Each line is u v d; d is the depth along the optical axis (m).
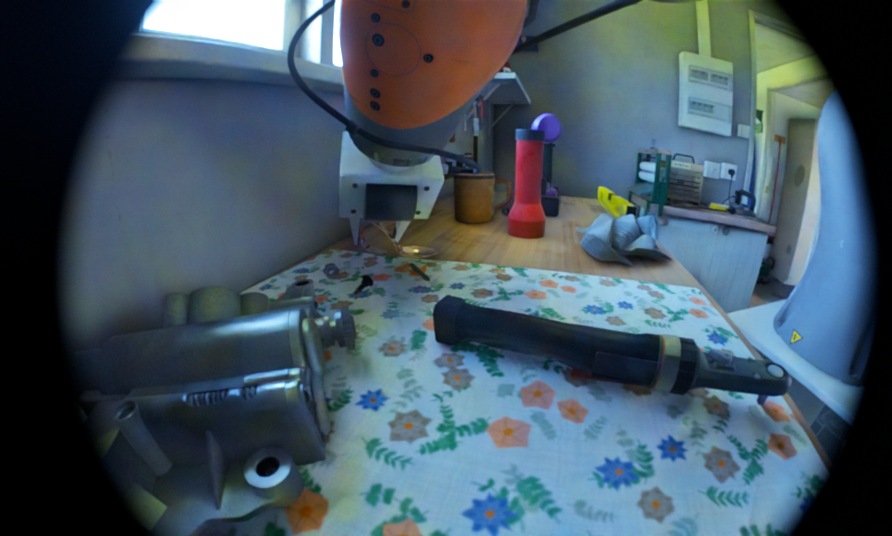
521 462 0.140
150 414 0.089
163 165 0.203
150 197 0.196
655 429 0.151
